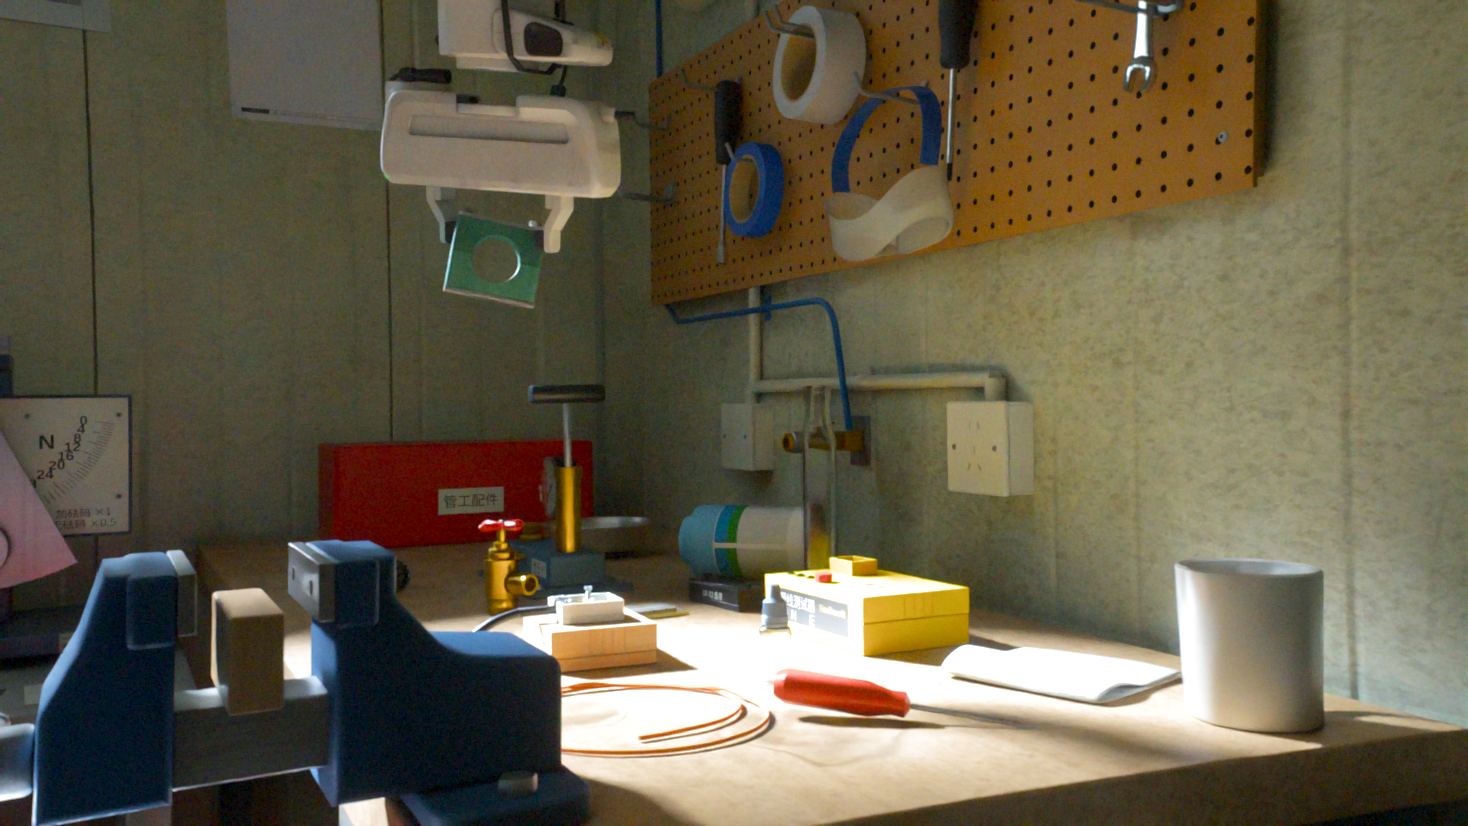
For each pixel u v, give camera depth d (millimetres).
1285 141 910
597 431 2147
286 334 1935
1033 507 1148
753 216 1505
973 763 686
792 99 1375
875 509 1384
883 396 1366
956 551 1252
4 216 1786
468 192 2056
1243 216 941
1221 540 960
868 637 963
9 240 1788
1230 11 923
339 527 1716
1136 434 1035
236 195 1908
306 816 1946
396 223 2007
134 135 1854
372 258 1990
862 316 1403
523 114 986
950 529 1260
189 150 1883
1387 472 843
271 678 566
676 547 1692
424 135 1029
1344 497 871
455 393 2044
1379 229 847
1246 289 938
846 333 1434
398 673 594
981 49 1174
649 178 1956
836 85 1327
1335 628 879
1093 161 1043
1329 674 884
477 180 1015
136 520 1849
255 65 1921
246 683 562
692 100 1750
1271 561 816
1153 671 888
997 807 632
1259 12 906
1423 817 789
